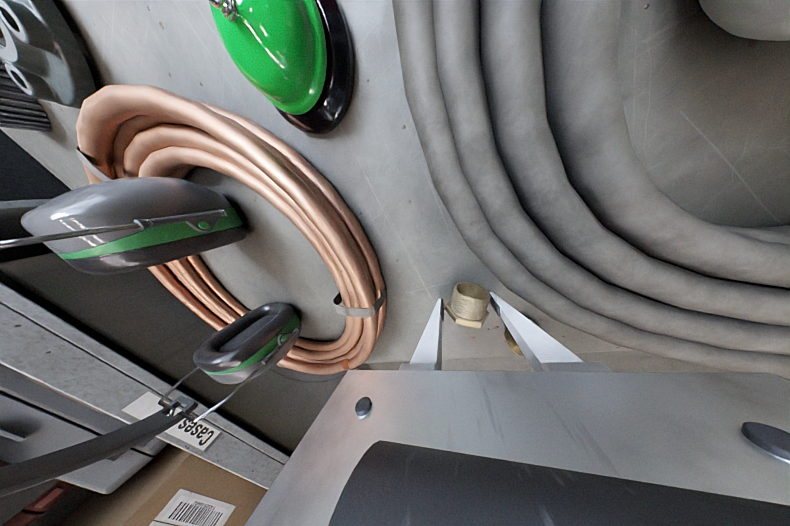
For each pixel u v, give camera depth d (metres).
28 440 0.237
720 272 0.071
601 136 0.060
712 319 0.083
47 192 0.379
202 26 0.116
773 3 0.052
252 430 0.492
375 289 0.178
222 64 0.124
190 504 0.310
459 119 0.068
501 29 0.055
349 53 0.098
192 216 0.142
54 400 0.256
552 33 0.055
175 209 0.137
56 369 0.232
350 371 0.078
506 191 0.076
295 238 0.193
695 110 0.081
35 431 0.241
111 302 0.347
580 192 0.075
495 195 0.077
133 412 0.268
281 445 0.509
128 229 0.118
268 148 0.121
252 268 0.246
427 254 0.158
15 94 0.181
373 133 0.121
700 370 0.380
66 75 0.145
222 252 0.246
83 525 0.288
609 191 0.067
